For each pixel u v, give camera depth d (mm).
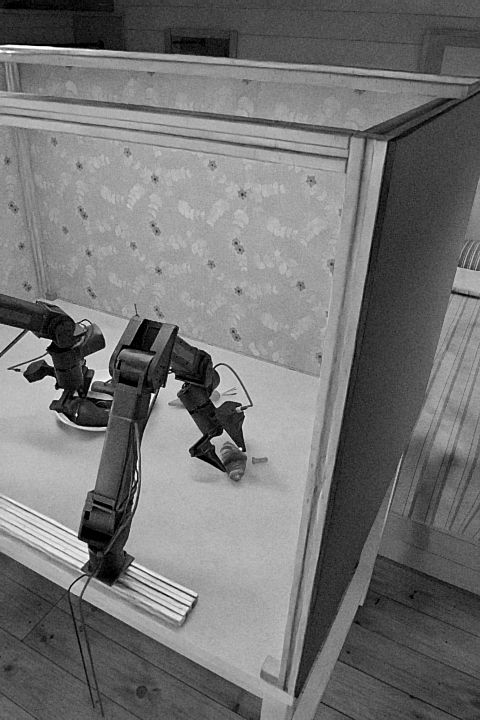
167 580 978
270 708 901
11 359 1618
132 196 1609
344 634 1568
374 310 507
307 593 699
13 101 562
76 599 1876
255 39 3331
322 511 620
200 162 1454
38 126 561
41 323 1112
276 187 1386
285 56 3294
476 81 1054
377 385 651
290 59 3288
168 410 1436
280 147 459
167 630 922
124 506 930
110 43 3783
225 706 1595
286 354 1607
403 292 635
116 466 930
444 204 753
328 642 1546
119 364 941
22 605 1847
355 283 476
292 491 1204
